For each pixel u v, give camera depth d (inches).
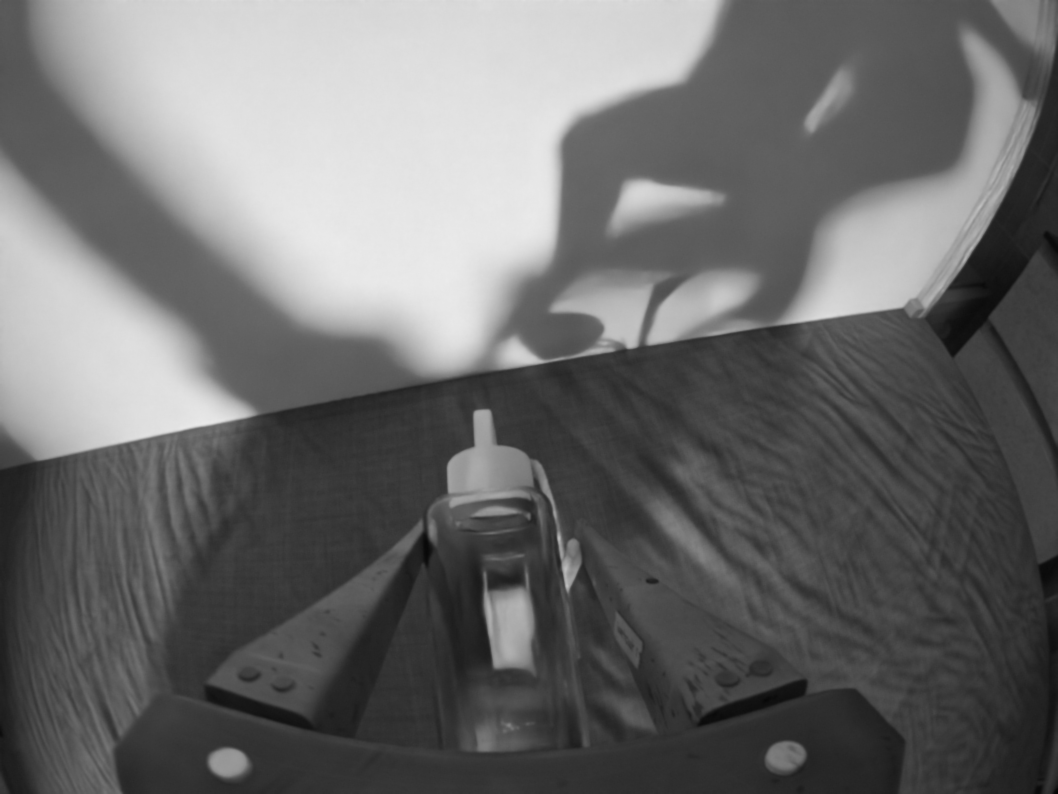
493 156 6.36
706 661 2.35
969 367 22.67
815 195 7.85
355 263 7.59
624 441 10.26
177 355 8.10
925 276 11.45
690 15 4.39
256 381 9.72
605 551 4.96
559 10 4.31
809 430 10.14
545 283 9.17
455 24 4.29
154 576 7.82
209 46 3.26
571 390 11.18
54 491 8.85
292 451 10.27
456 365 11.02
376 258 7.63
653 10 4.35
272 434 10.58
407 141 5.78
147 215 5.04
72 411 8.18
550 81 5.34
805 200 7.98
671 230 8.42
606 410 10.79
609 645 7.51
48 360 6.24
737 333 12.23
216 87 3.87
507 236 7.89
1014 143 4.73
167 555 8.25
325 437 10.52
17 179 2.52
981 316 28.56
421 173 6.35
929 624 6.25
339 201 6.37
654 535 8.86
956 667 5.09
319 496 9.55
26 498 8.36
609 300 10.03
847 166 7.07
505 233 7.81
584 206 7.58
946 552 7.31
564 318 10.29
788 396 10.82
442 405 11.02
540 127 6.04
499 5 4.14
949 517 7.91
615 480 9.68
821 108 5.79
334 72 4.45
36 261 4.13
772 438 10.09
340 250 7.24
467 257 8.13
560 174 6.89
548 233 8.01
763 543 8.50
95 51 2.05
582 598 8.14
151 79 3.15
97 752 3.46
